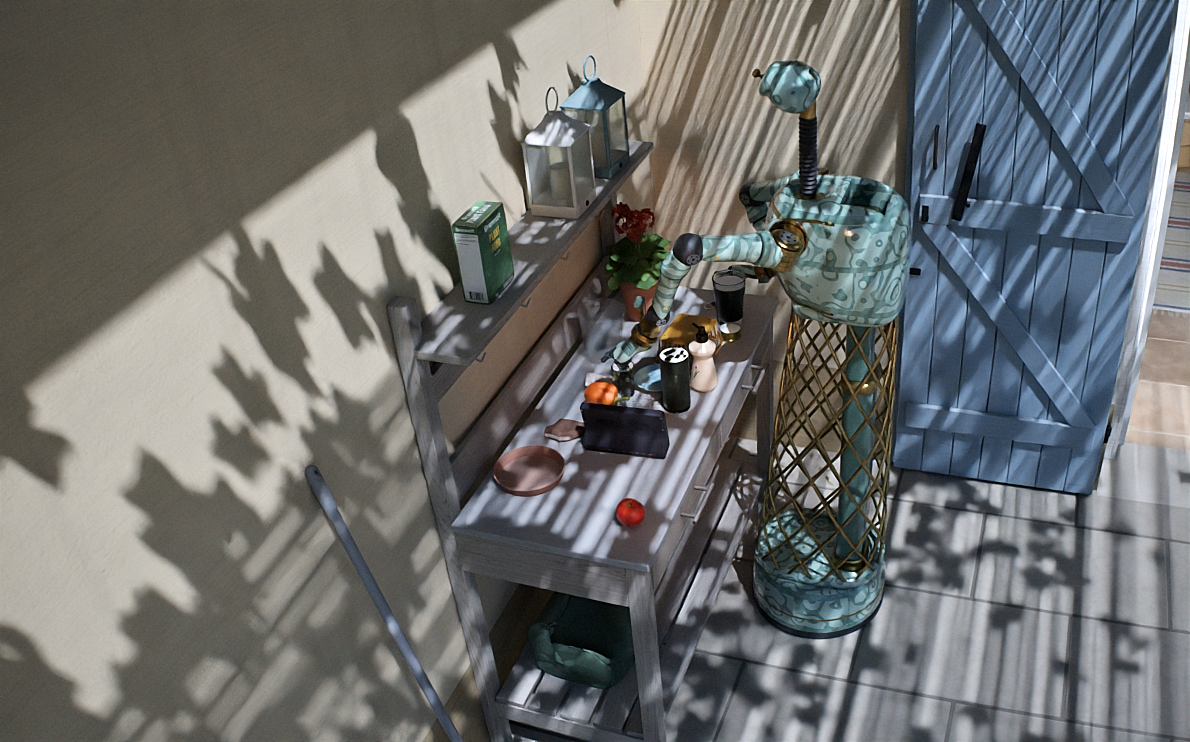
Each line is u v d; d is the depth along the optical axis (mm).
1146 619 3045
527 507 2460
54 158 1344
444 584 2545
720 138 3394
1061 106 2865
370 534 2211
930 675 2981
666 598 3013
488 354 2620
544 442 2660
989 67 2903
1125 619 3057
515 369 2772
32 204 1320
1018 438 3475
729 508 3308
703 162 3461
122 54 1428
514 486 2518
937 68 2961
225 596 1788
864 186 2629
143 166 1500
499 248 2322
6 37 1239
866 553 3133
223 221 1681
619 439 2572
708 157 3445
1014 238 3143
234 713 1837
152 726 1637
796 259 2505
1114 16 2698
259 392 1821
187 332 1634
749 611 3270
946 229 3190
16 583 1358
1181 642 2950
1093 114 2859
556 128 2550
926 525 3508
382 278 2141
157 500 1610
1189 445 3686
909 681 2973
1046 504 3525
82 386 1442
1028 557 3328
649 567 2272
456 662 2651
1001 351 3356
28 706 1389
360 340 2095
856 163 3269
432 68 2210
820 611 3080
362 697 2246
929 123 3056
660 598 3016
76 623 1468
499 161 2546
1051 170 2990
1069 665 2942
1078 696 2845
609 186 2782
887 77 3089
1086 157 2912
